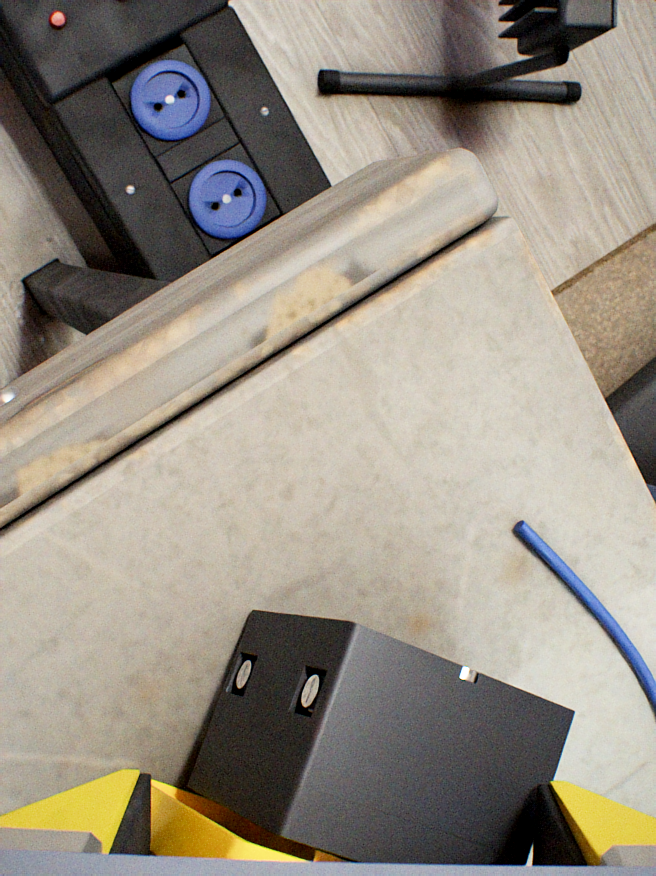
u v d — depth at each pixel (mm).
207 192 886
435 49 1064
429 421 241
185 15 862
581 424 252
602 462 254
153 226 879
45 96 844
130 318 255
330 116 1044
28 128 969
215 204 900
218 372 227
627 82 1126
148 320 240
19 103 963
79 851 154
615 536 258
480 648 252
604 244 1143
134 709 231
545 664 258
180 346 224
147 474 225
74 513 222
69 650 226
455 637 250
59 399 220
